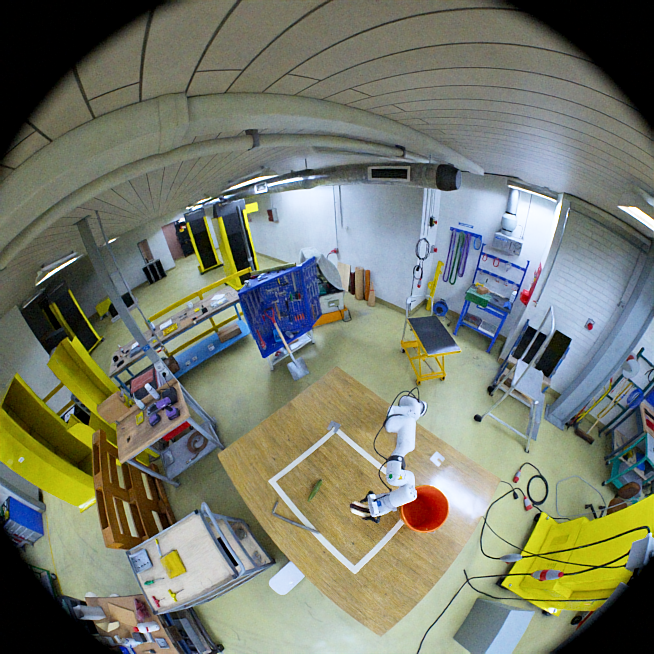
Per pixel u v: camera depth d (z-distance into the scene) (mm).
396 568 755
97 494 742
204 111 263
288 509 1077
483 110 328
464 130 583
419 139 783
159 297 5698
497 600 619
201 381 2933
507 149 649
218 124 339
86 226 686
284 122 456
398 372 2874
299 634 664
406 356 3088
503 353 2678
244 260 4716
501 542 1090
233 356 3320
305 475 1253
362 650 513
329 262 3411
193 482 1784
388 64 206
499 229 2334
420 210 2584
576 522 642
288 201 4551
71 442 1413
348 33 108
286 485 1200
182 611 560
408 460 1278
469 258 2963
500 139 541
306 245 5002
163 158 428
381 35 108
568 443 1592
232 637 518
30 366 1234
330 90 354
